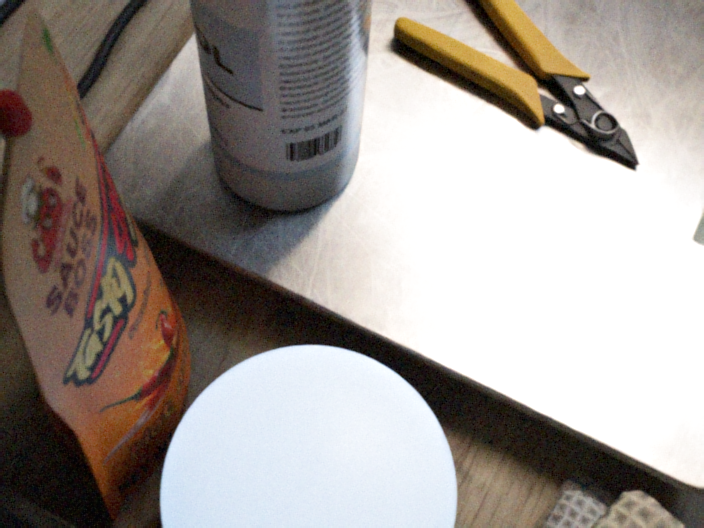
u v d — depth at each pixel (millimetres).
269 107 376
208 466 353
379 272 437
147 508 418
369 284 434
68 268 290
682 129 475
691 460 405
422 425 367
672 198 458
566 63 479
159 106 471
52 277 281
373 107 475
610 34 498
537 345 424
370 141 466
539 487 428
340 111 393
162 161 457
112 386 349
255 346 452
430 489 355
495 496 426
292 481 347
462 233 447
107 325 327
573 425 409
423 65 487
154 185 452
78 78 512
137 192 450
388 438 358
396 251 441
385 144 466
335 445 354
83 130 314
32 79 282
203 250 439
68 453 405
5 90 262
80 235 299
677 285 439
